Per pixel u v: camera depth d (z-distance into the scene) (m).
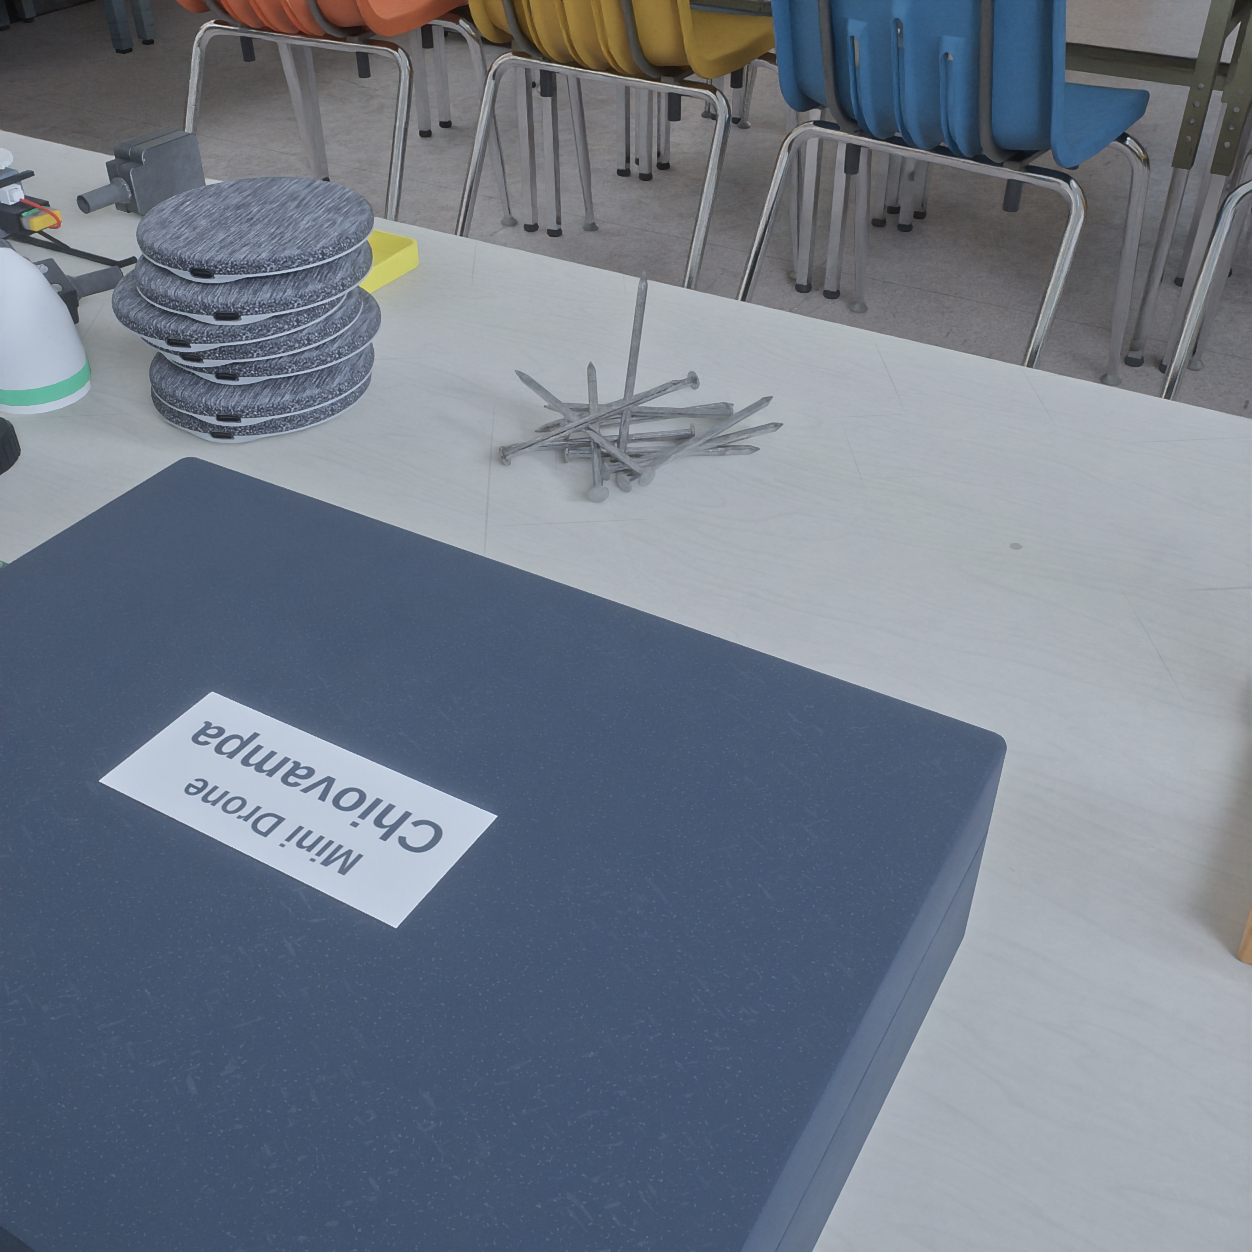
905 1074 0.307
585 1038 0.237
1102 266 2.563
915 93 1.734
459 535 0.482
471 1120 0.225
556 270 0.668
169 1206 0.213
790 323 0.619
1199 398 2.146
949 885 0.284
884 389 0.568
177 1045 0.236
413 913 0.260
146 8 3.788
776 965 0.250
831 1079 0.231
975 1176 0.287
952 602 0.449
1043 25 1.590
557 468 0.518
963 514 0.491
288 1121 0.225
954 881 0.288
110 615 0.336
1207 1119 0.297
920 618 0.442
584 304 0.636
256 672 0.318
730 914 0.259
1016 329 2.348
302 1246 0.208
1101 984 0.326
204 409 0.516
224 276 0.489
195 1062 0.234
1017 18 1.593
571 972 0.249
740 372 0.580
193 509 0.374
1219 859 0.358
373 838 0.275
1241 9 2.018
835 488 0.506
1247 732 0.397
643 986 0.246
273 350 0.509
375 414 0.552
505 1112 0.226
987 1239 0.276
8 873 0.268
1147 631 0.436
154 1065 0.233
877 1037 0.260
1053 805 0.374
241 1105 0.227
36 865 0.270
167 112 3.343
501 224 2.745
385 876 0.267
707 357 0.592
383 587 0.345
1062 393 0.564
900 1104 0.301
